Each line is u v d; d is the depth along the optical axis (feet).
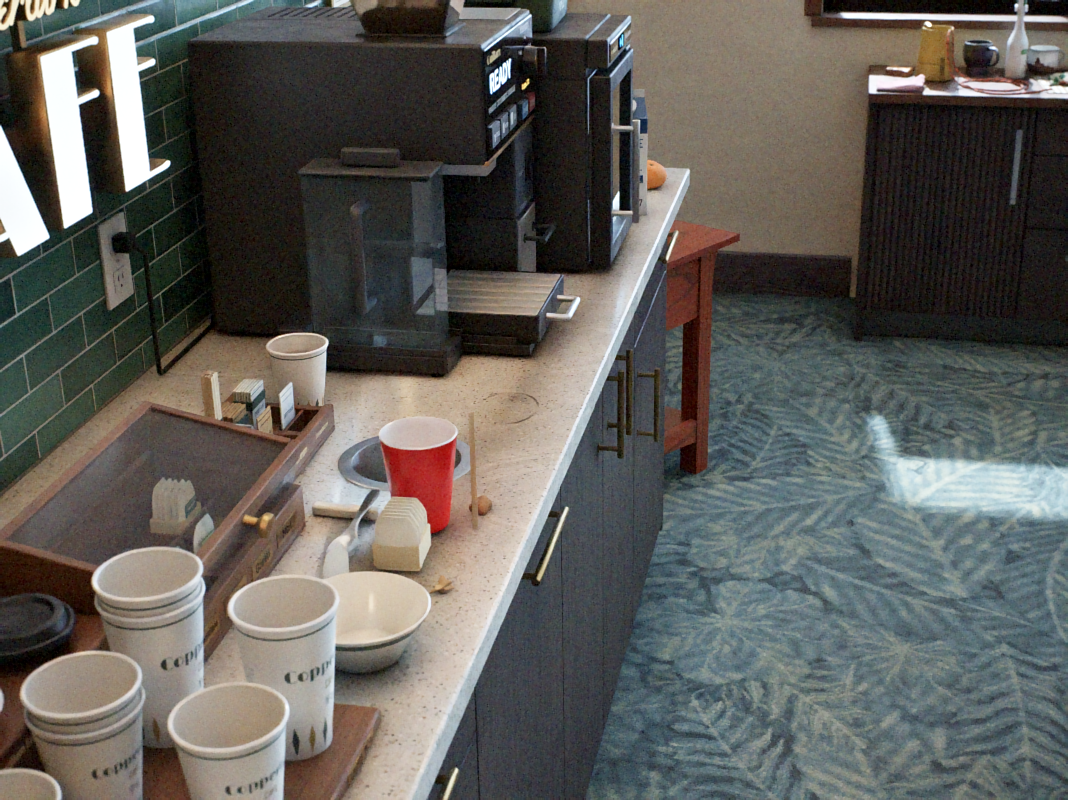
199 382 6.858
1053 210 14.591
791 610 10.673
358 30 6.977
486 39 6.697
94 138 6.117
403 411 6.506
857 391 14.294
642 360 9.503
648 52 16.175
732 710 9.572
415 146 6.808
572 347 7.169
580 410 6.482
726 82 16.130
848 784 8.857
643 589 10.985
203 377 5.586
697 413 12.500
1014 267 14.884
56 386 6.207
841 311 16.341
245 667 4.074
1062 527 11.720
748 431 13.502
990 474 12.604
